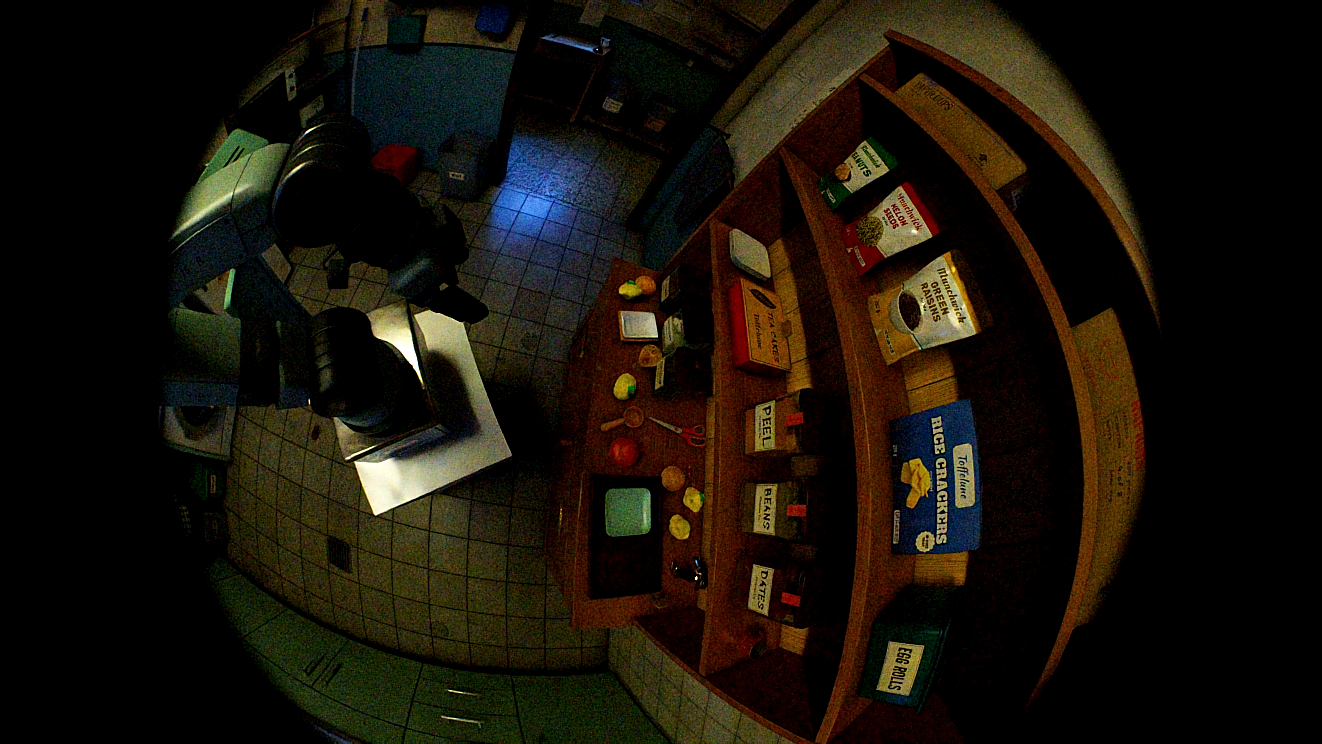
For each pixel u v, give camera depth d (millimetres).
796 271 736
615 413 831
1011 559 159
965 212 316
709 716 496
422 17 432
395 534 924
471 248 1533
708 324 882
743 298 629
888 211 383
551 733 503
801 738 160
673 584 738
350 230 118
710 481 870
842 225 511
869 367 350
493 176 1663
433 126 1184
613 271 979
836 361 579
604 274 1930
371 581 756
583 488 724
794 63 836
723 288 692
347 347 235
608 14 1446
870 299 426
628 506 752
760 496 485
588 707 723
